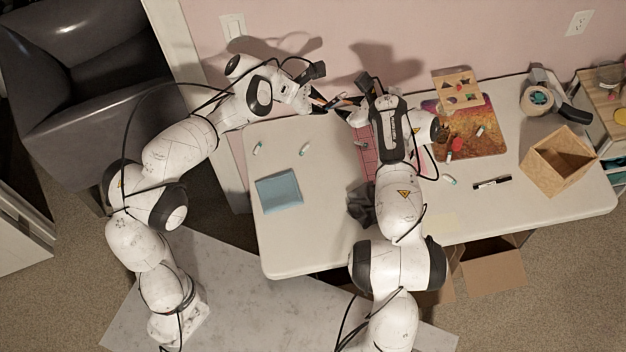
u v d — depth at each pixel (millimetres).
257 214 1801
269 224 1783
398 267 1150
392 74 1909
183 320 1708
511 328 2322
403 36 1745
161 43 1560
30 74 2171
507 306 2366
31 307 2445
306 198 1821
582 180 1813
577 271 2426
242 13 1523
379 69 1870
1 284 2501
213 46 1620
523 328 2320
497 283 2216
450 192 1811
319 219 1784
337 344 1366
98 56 2497
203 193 2679
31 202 2693
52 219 2645
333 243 1743
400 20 1678
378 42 1747
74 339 2372
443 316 2356
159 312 1469
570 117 1883
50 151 2087
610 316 2329
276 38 1642
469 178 1833
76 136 2085
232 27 1560
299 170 1872
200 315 1779
